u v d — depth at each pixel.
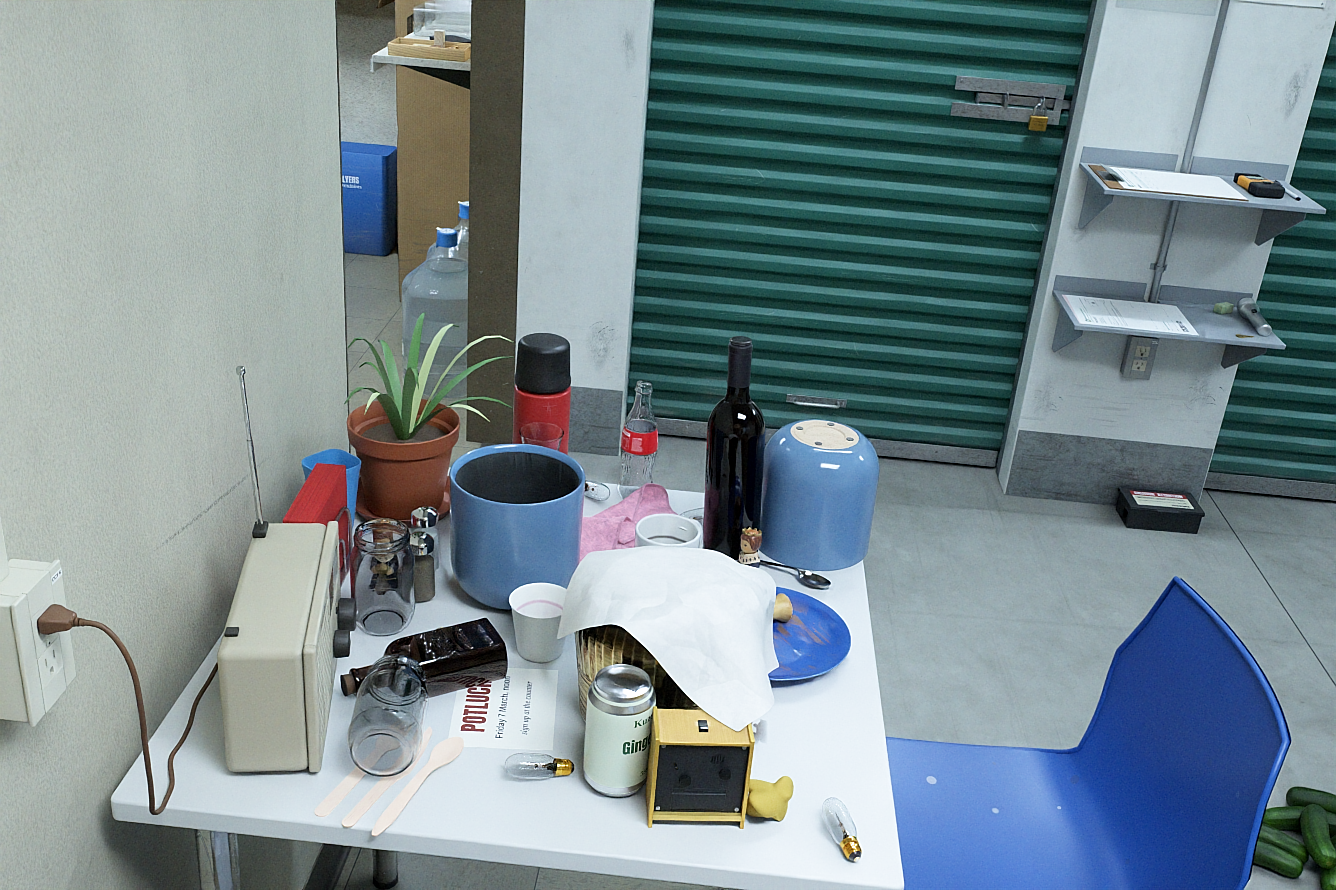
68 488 1.136
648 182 3.492
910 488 3.614
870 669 1.516
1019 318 3.559
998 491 3.638
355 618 1.454
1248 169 3.198
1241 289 3.329
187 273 1.342
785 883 1.211
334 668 1.405
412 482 1.706
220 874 1.329
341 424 1.955
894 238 3.507
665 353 3.685
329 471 1.585
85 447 1.159
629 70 3.210
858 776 1.342
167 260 1.291
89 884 1.255
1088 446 3.540
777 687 1.471
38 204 1.041
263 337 1.584
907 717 2.666
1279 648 3.010
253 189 1.502
